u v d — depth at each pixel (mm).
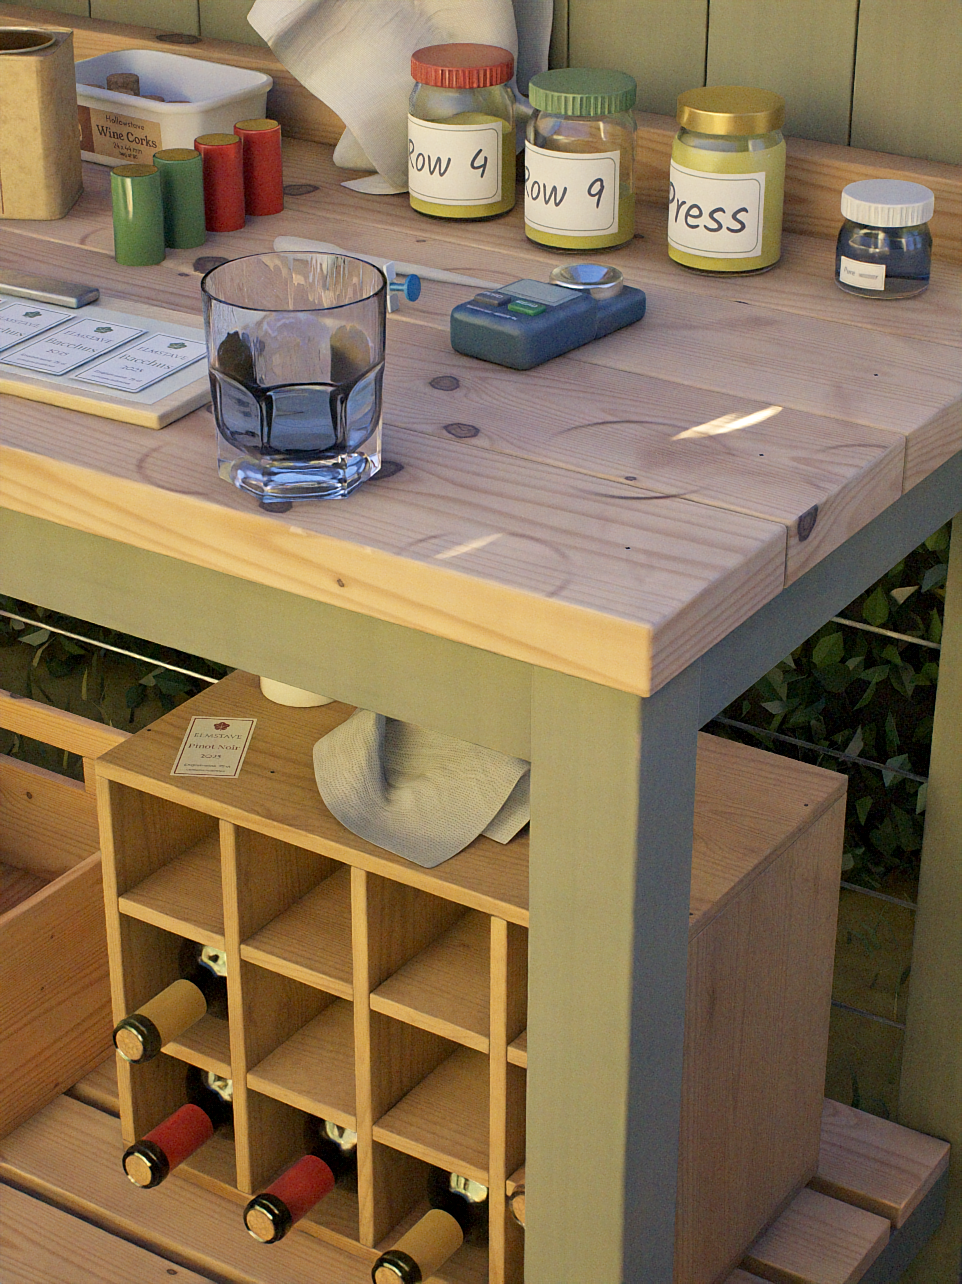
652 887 1247
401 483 1268
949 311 1493
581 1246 1343
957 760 1711
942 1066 1816
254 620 1322
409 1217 1741
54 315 1453
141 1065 1793
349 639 1290
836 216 1605
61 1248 1730
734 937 1564
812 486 1266
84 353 1399
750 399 1373
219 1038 1750
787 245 1601
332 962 1650
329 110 1789
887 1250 1767
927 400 1369
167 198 1579
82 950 1858
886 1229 1753
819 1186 1803
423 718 1283
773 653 1339
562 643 1158
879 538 1425
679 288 1531
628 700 1187
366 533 1216
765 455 1301
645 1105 1307
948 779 1721
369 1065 1645
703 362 1419
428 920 1662
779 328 1467
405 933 1640
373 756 1630
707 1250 1658
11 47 1670
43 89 1606
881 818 2656
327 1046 1742
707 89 1547
